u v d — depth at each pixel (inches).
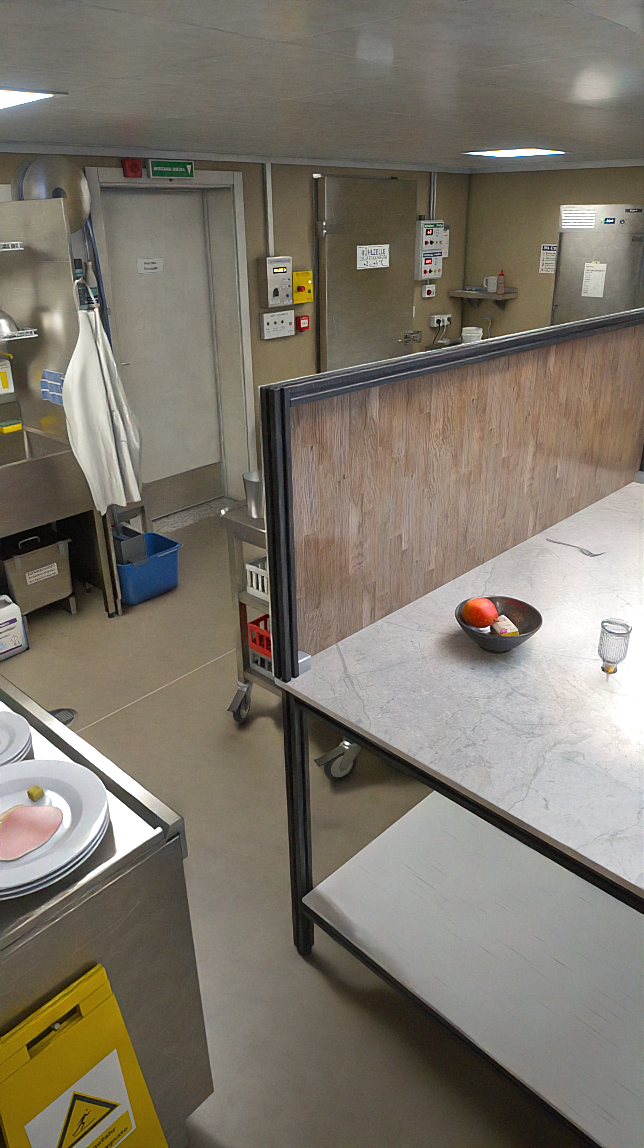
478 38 62.72
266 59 70.06
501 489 84.26
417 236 224.29
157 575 154.68
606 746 56.37
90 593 158.36
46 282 127.68
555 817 49.83
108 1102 50.27
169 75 76.84
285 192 185.01
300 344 203.44
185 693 124.58
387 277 216.79
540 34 61.39
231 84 82.93
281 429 56.15
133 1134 53.11
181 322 185.22
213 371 196.85
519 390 80.90
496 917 73.11
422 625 73.48
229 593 157.40
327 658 68.29
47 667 132.37
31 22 54.70
